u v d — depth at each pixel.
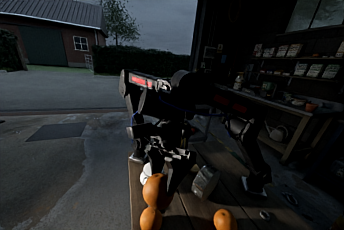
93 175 1.519
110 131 2.425
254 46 2.966
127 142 2.162
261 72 2.614
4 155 1.698
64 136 2.158
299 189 1.603
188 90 0.281
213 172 0.495
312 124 2.118
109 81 6.964
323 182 1.746
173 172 0.252
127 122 2.815
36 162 1.630
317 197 1.527
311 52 2.100
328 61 1.935
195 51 3.309
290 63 2.356
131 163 0.679
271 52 2.436
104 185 1.415
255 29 2.932
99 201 1.259
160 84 0.453
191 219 0.461
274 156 2.158
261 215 0.492
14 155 1.710
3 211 1.130
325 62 1.963
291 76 2.138
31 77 6.146
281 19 2.463
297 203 0.851
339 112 1.806
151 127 0.273
